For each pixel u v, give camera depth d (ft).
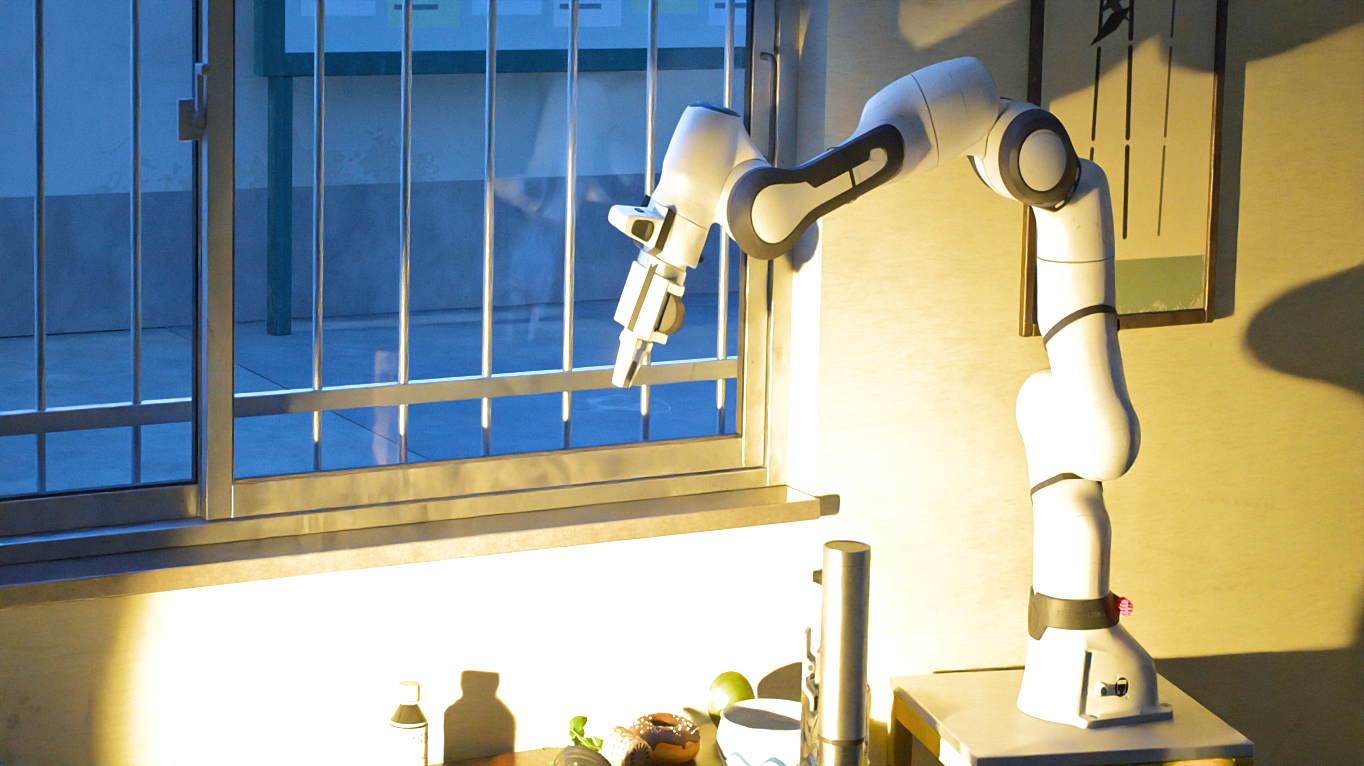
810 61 14.055
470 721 13.382
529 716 13.535
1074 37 14.622
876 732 14.545
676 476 14.101
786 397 14.337
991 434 14.686
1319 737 16.058
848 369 14.204
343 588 12.980
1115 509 15.146
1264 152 15.368
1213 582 15.542
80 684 12.416
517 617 13.441
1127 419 13.429
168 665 12.606
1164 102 14.959
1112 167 14.840
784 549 14.140
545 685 13.558
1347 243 15.735
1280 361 15.595
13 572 12.337
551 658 13.558
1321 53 15.484
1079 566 13.698
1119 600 13.869
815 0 13.994
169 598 12.572
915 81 13.336
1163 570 15.358
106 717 12.492
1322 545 15.903
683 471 14.127
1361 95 15.660
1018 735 13.530
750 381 14.260
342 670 13.025
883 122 13.169
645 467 14.017
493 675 13.414
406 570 13.127
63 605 12.336
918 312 14.373
